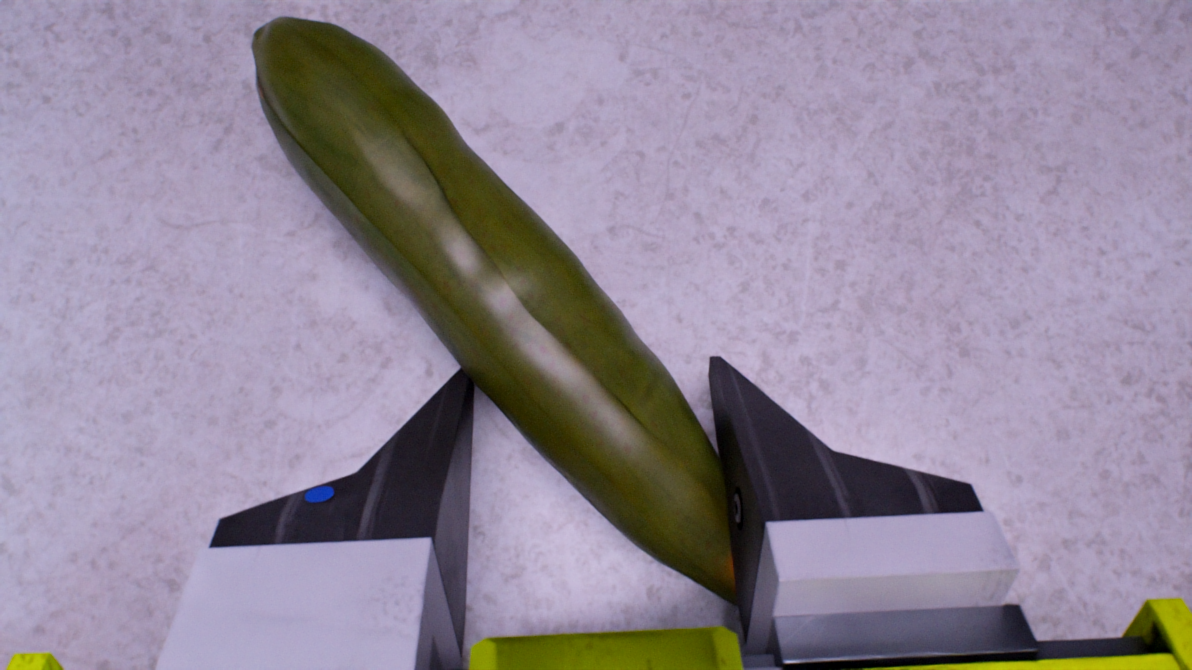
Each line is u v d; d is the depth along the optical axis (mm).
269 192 221
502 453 207
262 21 232
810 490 150
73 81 228
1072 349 214
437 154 184
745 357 213
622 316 191
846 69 231
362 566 138
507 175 223
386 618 131
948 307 216
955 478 206
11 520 202
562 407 178
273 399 209
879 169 224
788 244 219
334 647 127
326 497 153
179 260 217
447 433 171
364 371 211
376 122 182
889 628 138
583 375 177
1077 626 199
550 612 199
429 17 233
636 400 179
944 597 139
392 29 232
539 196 222
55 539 201
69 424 207
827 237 220
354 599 133
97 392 209
